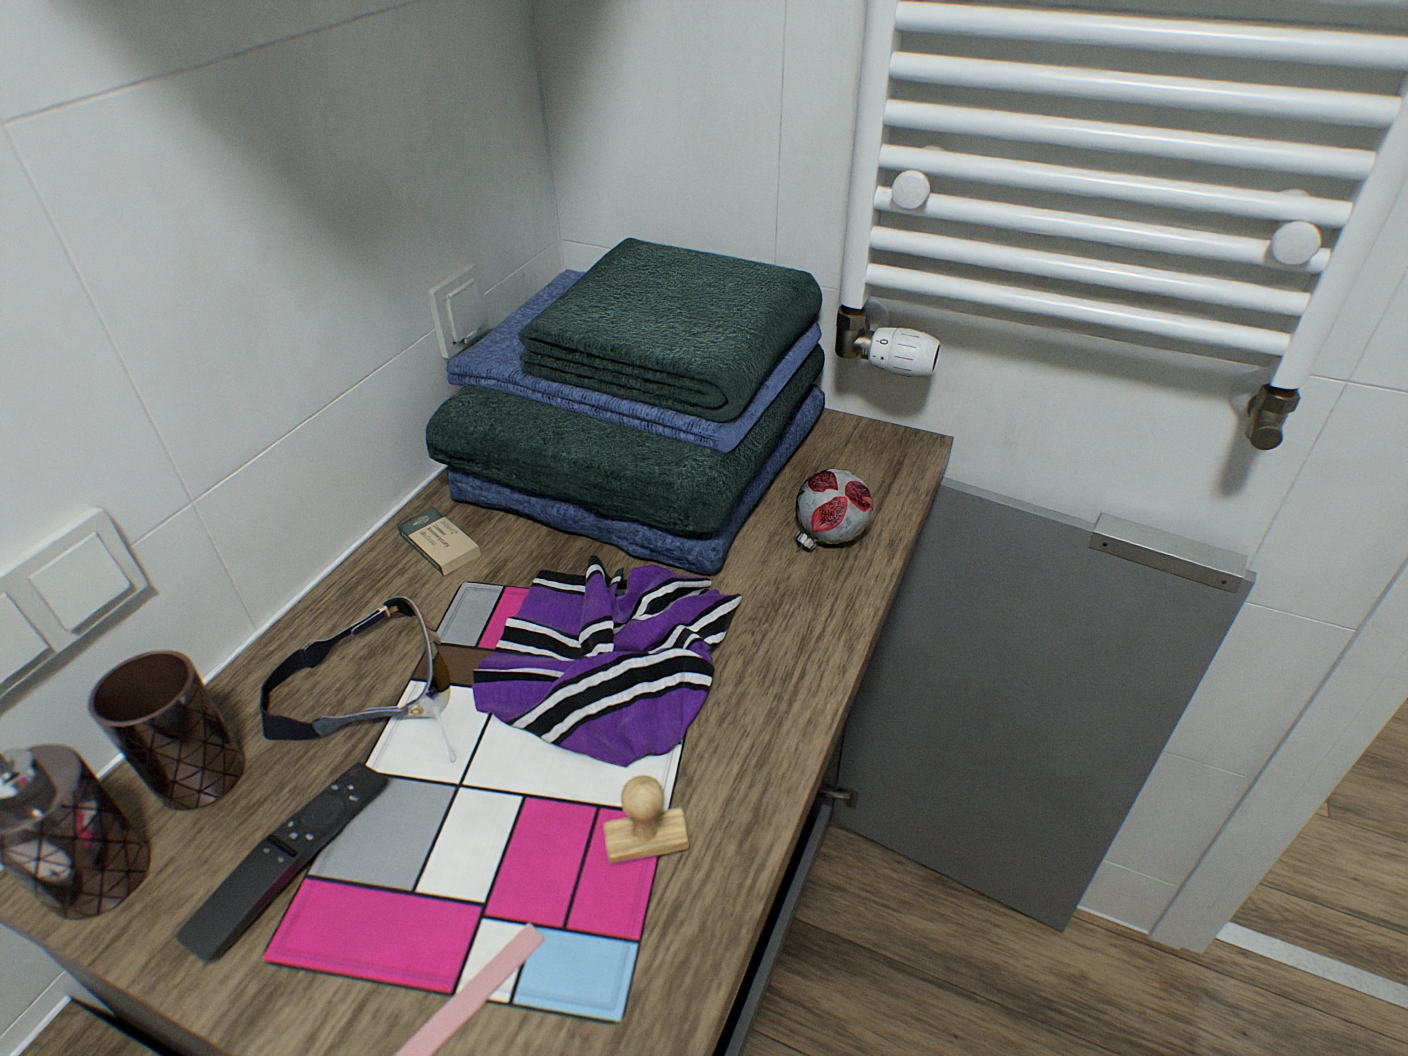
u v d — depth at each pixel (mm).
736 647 832
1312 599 1029
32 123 565
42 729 678
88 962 617
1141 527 1039
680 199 1051
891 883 1601
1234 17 741
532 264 1117
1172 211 846
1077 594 1100
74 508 656
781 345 933
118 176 623
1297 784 1186
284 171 747
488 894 650
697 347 872
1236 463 968
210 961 609
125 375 666
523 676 787
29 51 554
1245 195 749
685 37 935
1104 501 1063
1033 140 789
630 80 988
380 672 813
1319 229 806
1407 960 1489
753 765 734
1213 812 1296
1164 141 747
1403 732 1837
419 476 1020
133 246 646
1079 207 878
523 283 1110
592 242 1140
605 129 1037
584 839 682
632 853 657
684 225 1070
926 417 1093
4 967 701
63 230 599
